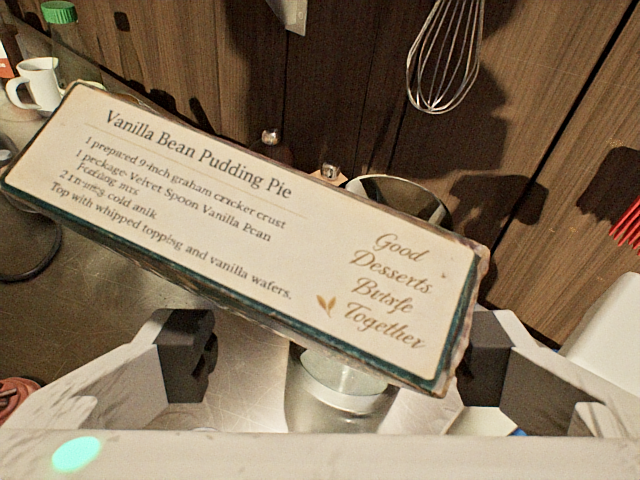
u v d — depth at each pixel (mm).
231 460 54
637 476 51
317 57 449
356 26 400
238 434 59
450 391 422
